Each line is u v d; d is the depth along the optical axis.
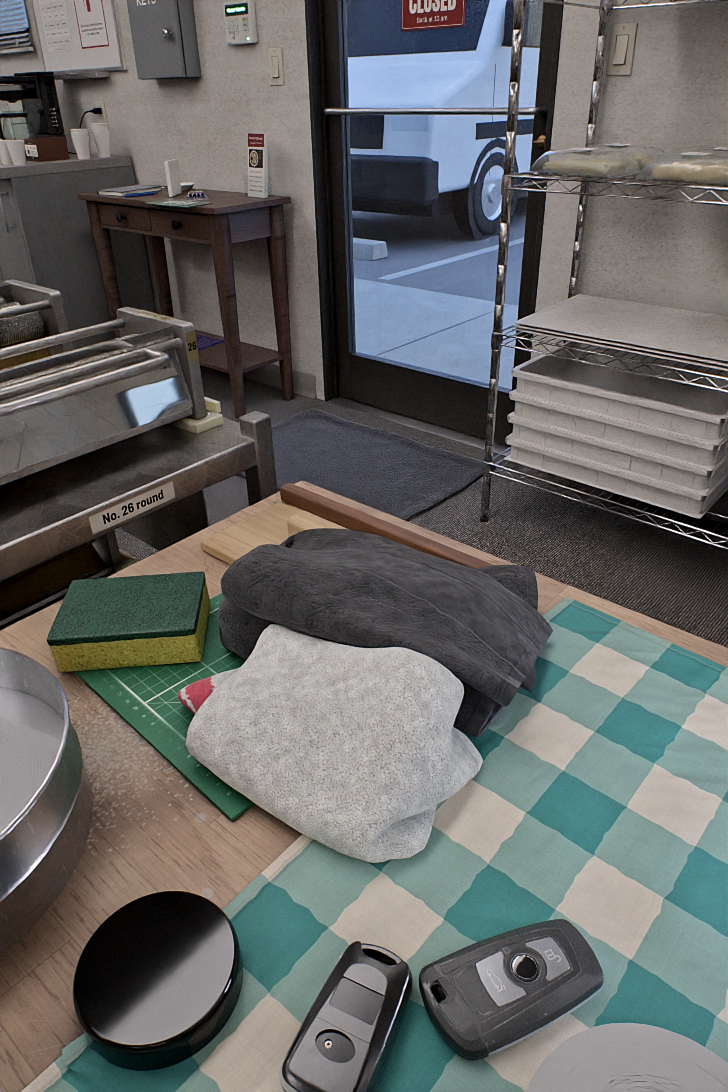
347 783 0.393
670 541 2.173
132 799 0.427
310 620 0.470
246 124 2.858
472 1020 0.309
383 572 0.501
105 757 0.454
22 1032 0.320
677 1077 0.266
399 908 0.365
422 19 2.297
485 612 0.492
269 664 0.464
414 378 2.904
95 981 0.320
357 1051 0.296
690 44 1.817
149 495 0.695
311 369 3.183
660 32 1.848
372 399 3.098
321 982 0.335
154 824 0.412
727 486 2.004
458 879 0.378
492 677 0.442
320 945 0.350
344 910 0.365
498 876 0.379
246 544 0.646
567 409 1.976
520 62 1.668
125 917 0.345
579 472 2.046
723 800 0.416
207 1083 0.301
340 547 0.568
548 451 2.068
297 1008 0.326
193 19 2.804
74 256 3.322
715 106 1.837
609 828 0.402
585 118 2.049
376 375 3.028
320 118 2.660
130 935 0.338
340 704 0.423
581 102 2.038
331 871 0.383
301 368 3.221
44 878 0.364
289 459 2.692
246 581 0.483
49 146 3.201
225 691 0.443
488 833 0.401
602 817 0.408
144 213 2.906
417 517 2.325
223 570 0.629
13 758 0.455
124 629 0.506
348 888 0.375
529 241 2.363
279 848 0.397
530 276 2.411
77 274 3.360
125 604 0.530
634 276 2.139
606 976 0.335
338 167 2.728
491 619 0.490
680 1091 0.262
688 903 0.364
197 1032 0.305
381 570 0.503
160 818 0.415
